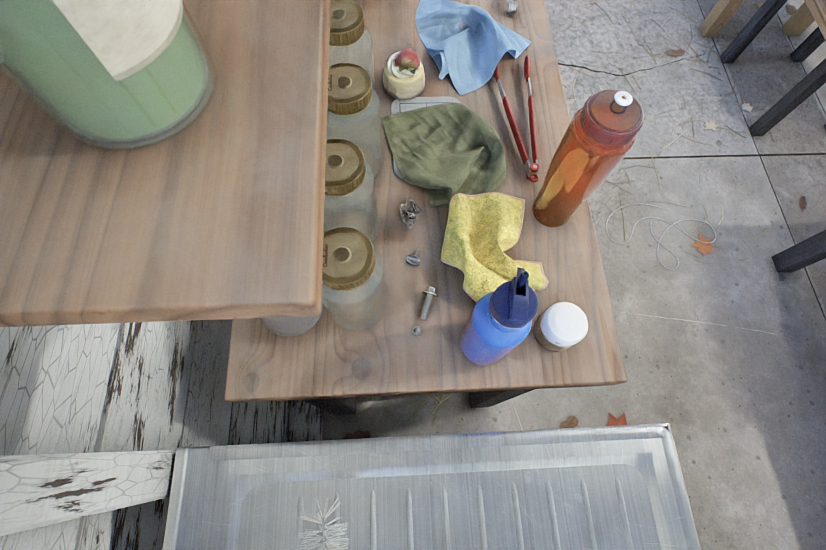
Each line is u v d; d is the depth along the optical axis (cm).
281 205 22.6
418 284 66.1
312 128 24.4
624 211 171.7
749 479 137.5
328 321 63.6
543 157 75.3
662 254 165.3
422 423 140.7
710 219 171.4
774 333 155.2
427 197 71.7
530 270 65.3
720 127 187.8
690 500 134.8
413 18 86.5
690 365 150.1
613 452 54.5
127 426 55.0
